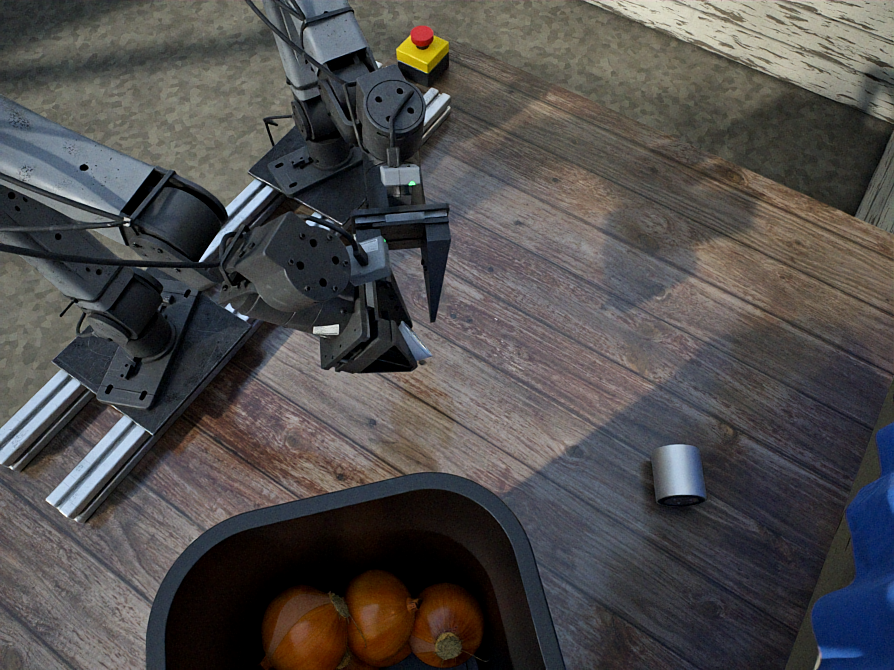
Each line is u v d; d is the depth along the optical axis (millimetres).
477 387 921
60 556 815
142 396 860
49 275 700
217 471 865
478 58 1230
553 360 941
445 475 477
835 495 852
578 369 934
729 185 1090
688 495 795
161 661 421
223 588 503
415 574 724
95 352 894
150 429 843
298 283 507
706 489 855
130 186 529
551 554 817
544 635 428
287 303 533
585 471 866
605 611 787
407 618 613
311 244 529
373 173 699
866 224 1053
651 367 936
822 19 2249
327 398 913
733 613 786
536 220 1056
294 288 506
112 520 835
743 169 1106
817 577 805
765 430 893
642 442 884
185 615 457
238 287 553
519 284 1000
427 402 911
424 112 635
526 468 868
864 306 983
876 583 692
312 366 936
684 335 960
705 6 2439
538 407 907
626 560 814
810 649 878
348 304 614
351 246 590
